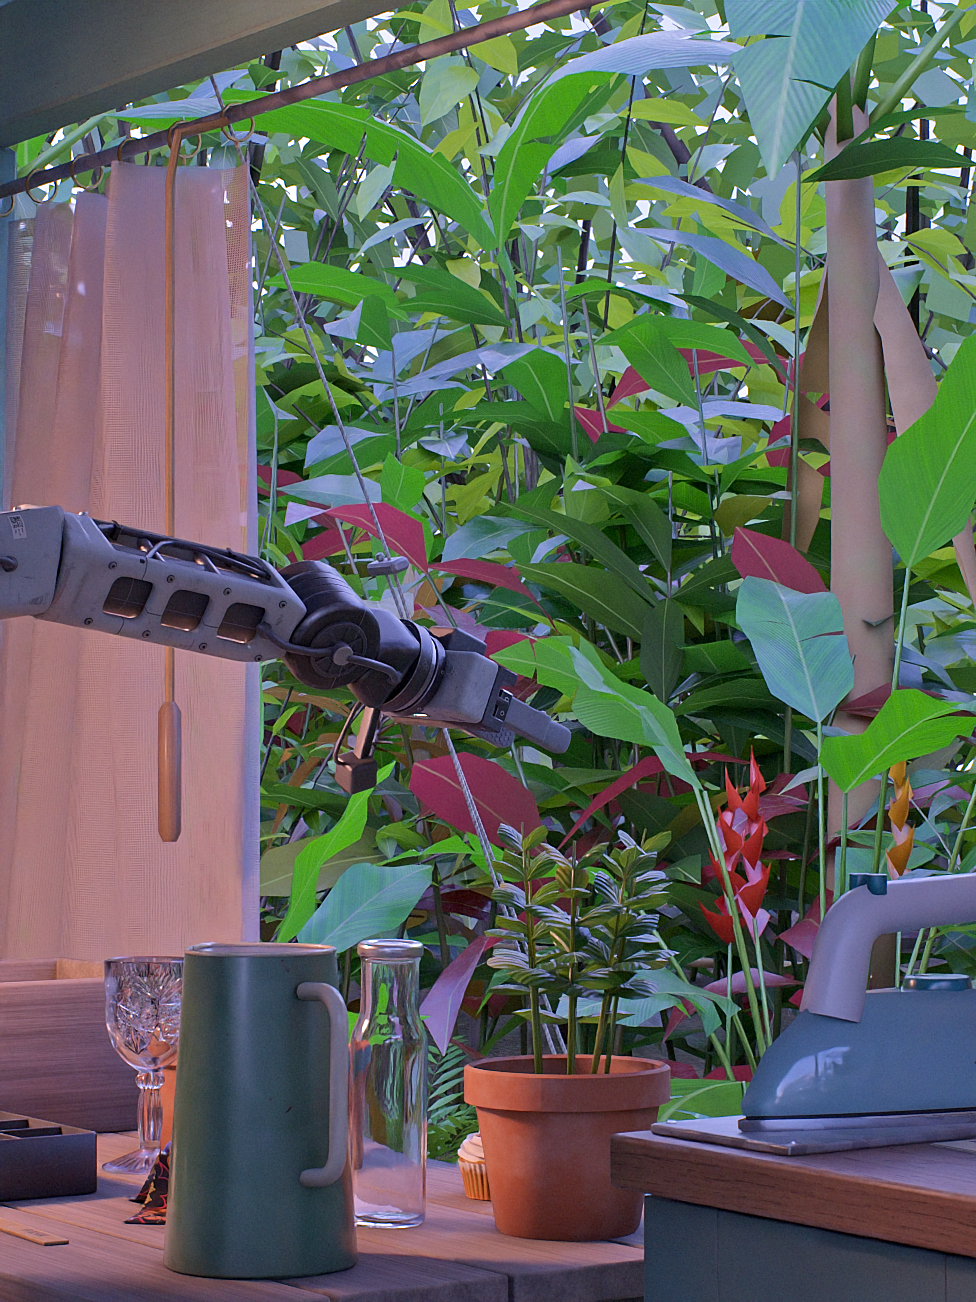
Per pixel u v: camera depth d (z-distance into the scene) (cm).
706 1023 625.9
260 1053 195.2
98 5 342.4
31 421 354.4
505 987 213.1
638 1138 183.9
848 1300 170.4
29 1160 227.9
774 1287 175.5
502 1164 210.2
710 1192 177.9
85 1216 220.0
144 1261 201.0
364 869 694.3
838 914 185.5
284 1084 195.3
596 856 204.9
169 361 317.1
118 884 338.5
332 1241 196.3
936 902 188.5
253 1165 194.5
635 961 212.9
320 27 312.8
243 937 325.2
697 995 634.2
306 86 311.2
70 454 353.8
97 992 266.5
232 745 339.5
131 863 328.2
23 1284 194.4
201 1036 196.6
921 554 661.1
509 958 213.7
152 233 329.2
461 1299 193.6
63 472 349.1
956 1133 182.4
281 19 310.3
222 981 196.1
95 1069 266.2
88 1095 265.8
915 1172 168.9
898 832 675.1
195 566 221.2
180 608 219.8
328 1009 192.6
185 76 335.8
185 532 328.4
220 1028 195.8
